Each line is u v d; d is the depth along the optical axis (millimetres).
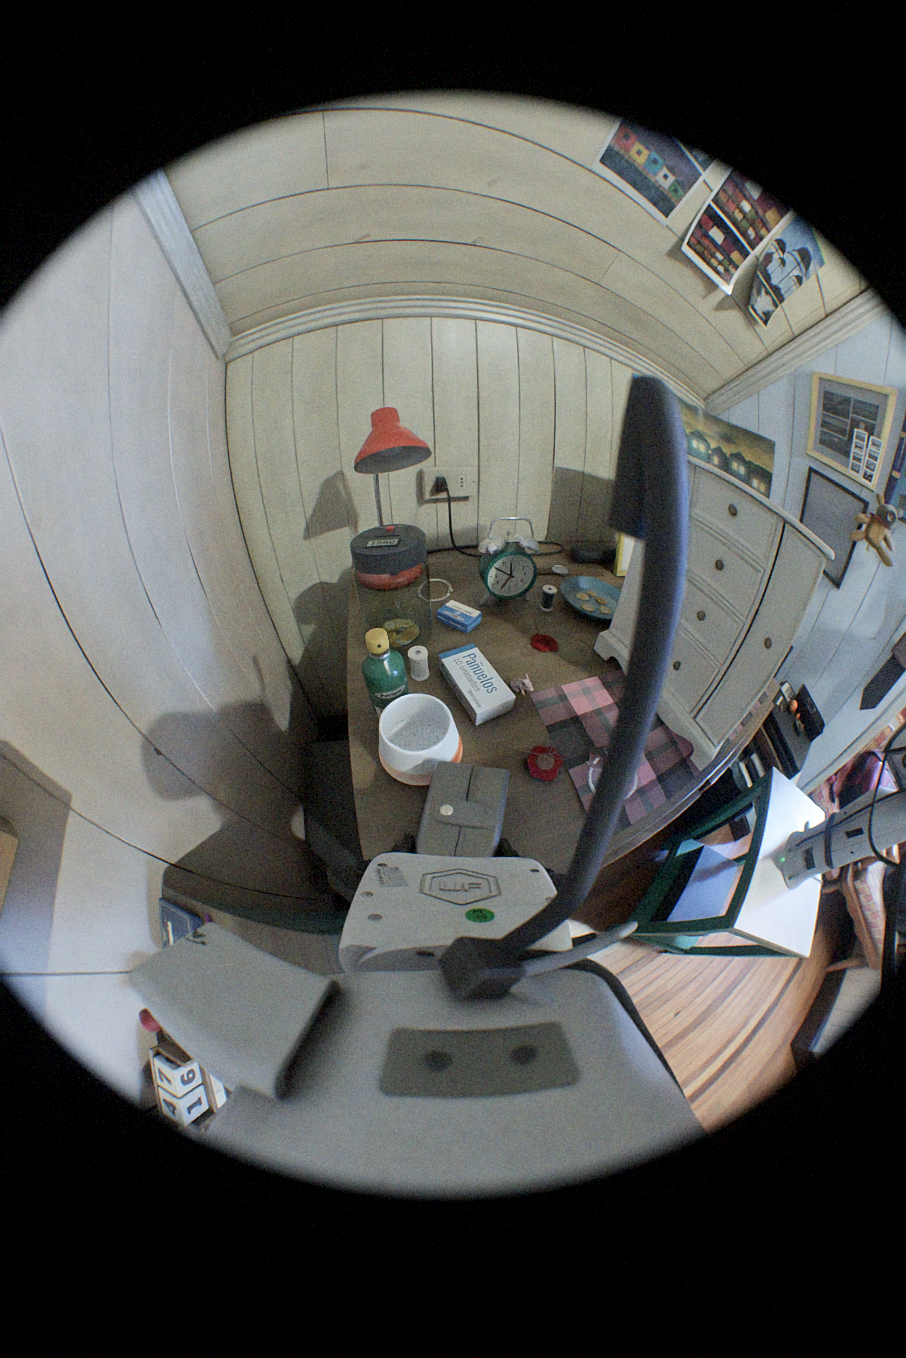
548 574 617
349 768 754
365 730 350
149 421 122
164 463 210
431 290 234
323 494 599
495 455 624
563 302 233
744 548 159
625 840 222
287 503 584
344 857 557
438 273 172
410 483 637
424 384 466
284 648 856
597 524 807
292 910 352
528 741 334
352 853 569
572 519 784
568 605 532
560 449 628
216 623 461
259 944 91
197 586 390
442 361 425
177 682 307
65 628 68
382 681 297
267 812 482
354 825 629
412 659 383
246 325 166
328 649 900
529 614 512
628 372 424
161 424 155
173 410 166
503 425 569
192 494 329
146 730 204
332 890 480
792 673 406
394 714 315
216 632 459
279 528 619
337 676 982
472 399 511
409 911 82
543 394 510
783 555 108
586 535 829
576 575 618
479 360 431
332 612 820
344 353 356
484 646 455
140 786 154
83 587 95
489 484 676
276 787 574
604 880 651
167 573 289
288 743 736
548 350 405
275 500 568
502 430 578
